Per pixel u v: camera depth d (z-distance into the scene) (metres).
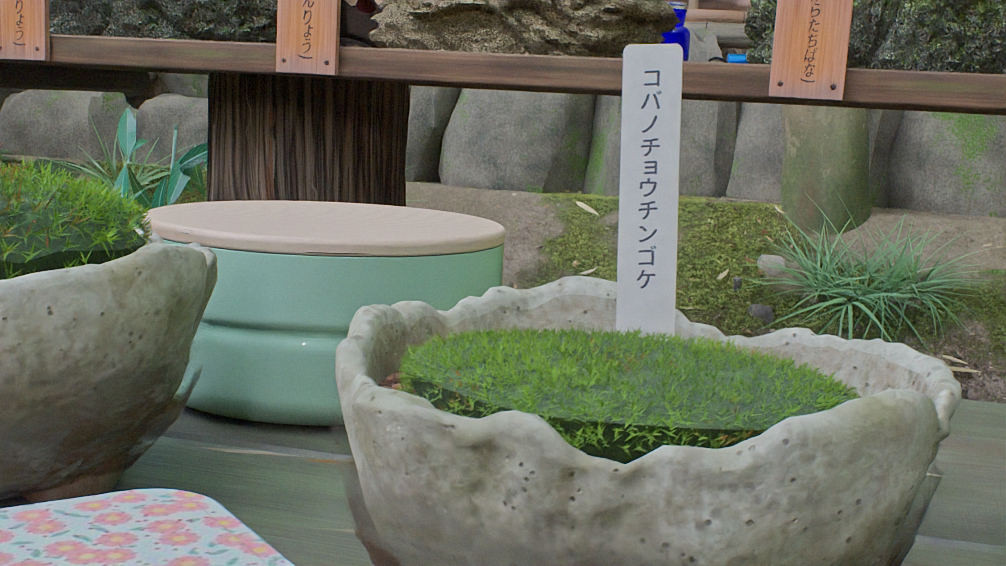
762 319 2.320
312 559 0.318
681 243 2.547
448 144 2.973
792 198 2.553
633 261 0.325
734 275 2.409
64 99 3.232
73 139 3.210
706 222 2.594
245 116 1.776
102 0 1.744
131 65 1.658
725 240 2.532
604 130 2.895
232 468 0.391
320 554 0.322
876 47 1.585
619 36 1.664
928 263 2.400
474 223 0.507
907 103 1.389
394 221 0.497
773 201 2.752
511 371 0.247
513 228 2.765
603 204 2.777
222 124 1.806
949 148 2.629
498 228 0.492
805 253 2.467
